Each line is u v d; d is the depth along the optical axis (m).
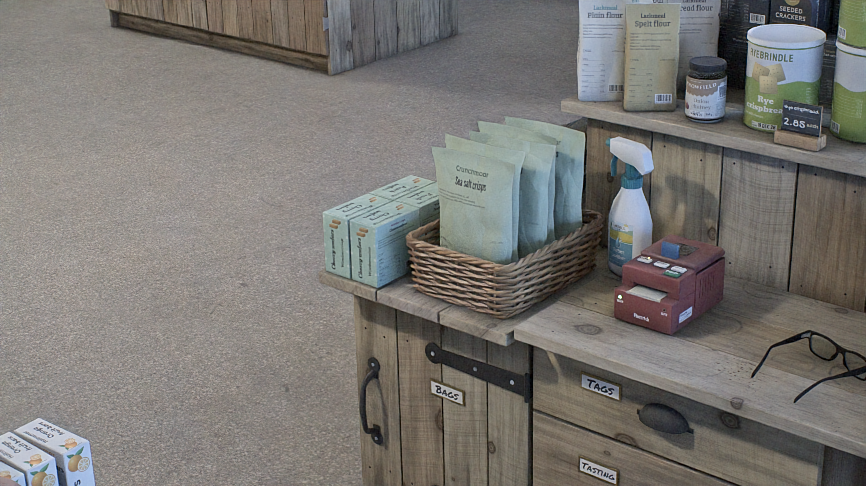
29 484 1.687
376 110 5.691
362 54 6.290
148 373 3.656
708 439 2.299
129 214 4.696
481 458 2.661
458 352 2.611
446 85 5.992
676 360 2.278
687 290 2.355
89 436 3.368
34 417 3.458
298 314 3.961
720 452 2.291
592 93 2.642
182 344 3.805
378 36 6.344
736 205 2.528
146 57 6.516
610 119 2.602
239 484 3.160
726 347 2.316
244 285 4.150
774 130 2.447
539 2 7.341
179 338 3.839
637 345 2.330
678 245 2.381
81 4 7.533
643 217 2.520
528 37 6.693
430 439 2.738
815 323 2.390
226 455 3.275
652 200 2.641
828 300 2.466
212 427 3.394
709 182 2.548
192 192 4.874
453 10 6.714
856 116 2.379
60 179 5.025
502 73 6.141
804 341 2.330
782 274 2.512
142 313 3.989
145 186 4.939
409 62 6.337
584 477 2.505
